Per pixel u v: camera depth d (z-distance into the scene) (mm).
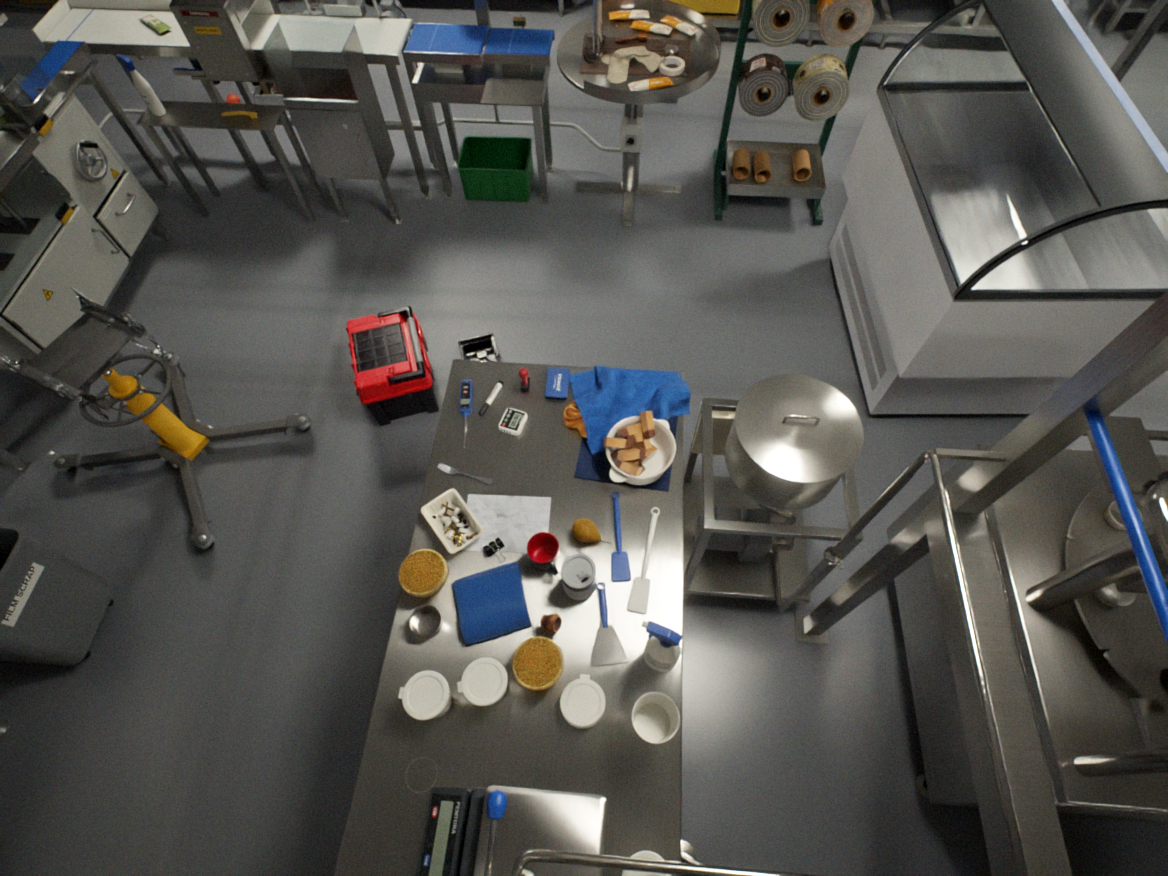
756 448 1766
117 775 2264
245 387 3086
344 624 2520
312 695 2390
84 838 2171
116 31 3129
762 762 2266
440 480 1847
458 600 1657
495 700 1455
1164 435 1715
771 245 3525
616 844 1402
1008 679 1262
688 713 2347
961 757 1912
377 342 2802
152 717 2358
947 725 2001
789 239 3546
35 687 2414
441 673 1583
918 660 2214
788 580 2427
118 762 2285
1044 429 1147
